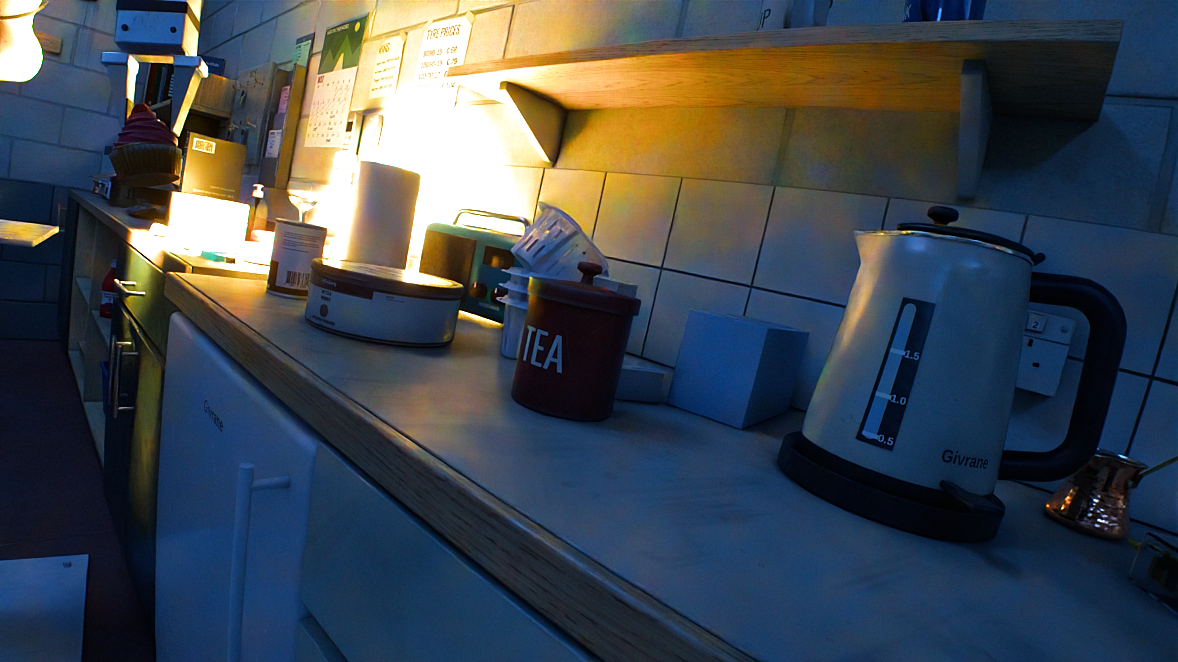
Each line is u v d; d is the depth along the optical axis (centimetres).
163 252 102.2
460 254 95.0
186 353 71.6
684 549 28.9
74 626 111.0
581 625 25.1
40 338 289.3
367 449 37.8
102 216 169.6
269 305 70.7
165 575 79.9
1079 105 52.4
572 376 47.7
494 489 31.4
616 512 31.8
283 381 47.7
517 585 27.9
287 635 48.0
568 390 47.9
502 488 31.8
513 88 96.7
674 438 49.6
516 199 114.7
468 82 100.9
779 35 59.8
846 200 72.6
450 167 131.5
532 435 42.3
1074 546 40.3
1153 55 51.0
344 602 39.8
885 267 41.6
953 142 64.9
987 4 61.8
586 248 67.0
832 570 29.5
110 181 223.7
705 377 60.1
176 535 74.7
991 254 37.0
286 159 193.5
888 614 25.7
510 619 28.2
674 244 90.1
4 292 271.2
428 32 140.1
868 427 39.9
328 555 41.5
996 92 55.7
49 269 285.4
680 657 21.7
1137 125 52.3
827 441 42.7
